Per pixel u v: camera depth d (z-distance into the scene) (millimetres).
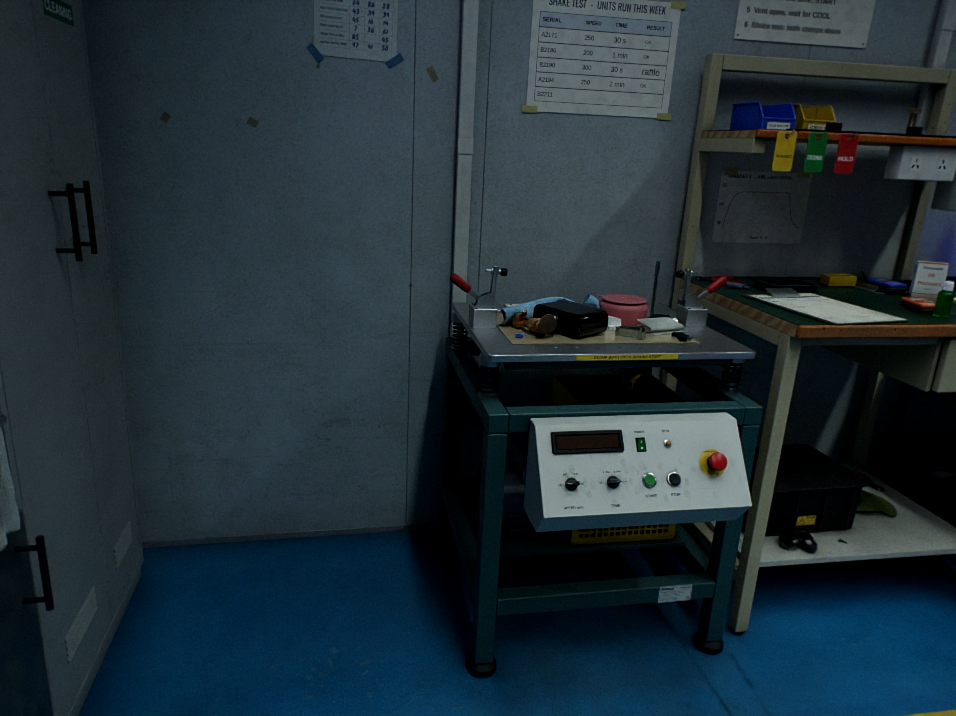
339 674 1620
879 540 1938
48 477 1314
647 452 1451
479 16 1812
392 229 1932
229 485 2066
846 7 1985
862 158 2087
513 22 1832
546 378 2159
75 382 1451
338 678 1608
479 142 1907
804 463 2037
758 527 1721
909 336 1599
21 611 1167
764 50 1981
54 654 1339
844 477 1960
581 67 1896
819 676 1691
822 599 1985
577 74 1900
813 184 2082
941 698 1646
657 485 1434
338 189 1873
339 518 2167
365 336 2009
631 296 1819
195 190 1807
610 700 1583
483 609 1584
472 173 1928
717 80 1909
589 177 1994
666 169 2031
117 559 1706
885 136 1751
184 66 1719
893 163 1819
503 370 2123
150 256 1835
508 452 2211
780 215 2091
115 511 1700
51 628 1325
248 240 1869
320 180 1858
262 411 2018
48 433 1315
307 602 1862
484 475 1490
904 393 2326
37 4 1301
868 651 1787
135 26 1676
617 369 2196
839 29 2000
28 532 1229
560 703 1567
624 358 1517
